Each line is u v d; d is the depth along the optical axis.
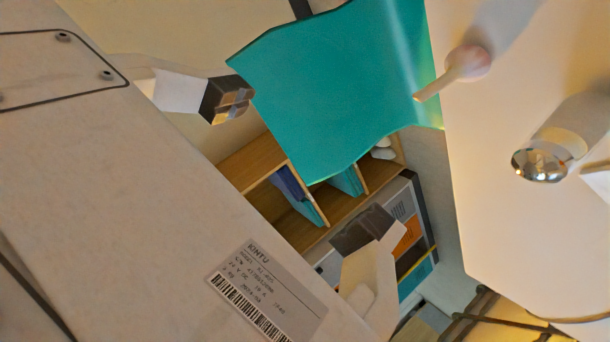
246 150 1.556
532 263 0.403
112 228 0.052
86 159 0.058
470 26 0.245
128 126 0.067
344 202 1.820
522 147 0.199
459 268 2.356
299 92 0.641
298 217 1.870
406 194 1.830
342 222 1.753
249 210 0.067
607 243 0.290
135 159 0.062
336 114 0.702
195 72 0.105
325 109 0.684
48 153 0.055
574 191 0.278
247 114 1.552
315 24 0.586
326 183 2.018
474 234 0.464
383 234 0.093
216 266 0.055
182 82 0.103
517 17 0.214
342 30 0.616
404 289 2.339
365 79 0.691
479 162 0.347
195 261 0.054
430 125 0.761
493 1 0.219
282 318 0.054
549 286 0.410
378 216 0.098
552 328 0.881
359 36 0.633
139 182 0.059
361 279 0.086
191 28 1.263
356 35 0.630
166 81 0.101
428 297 3.604
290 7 1.458
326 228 1.717
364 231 0.092
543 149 0.187
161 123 0.072
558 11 0.193
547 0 0.194
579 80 0.212
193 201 0.062
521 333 1.028
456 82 0.294
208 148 1.508
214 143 1.515
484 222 0.422
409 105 0.751
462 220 0.462
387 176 1.851
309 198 1.544
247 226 0.064
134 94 0.075
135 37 1.170
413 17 0.592
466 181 0.389
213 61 1.362
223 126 1.506
